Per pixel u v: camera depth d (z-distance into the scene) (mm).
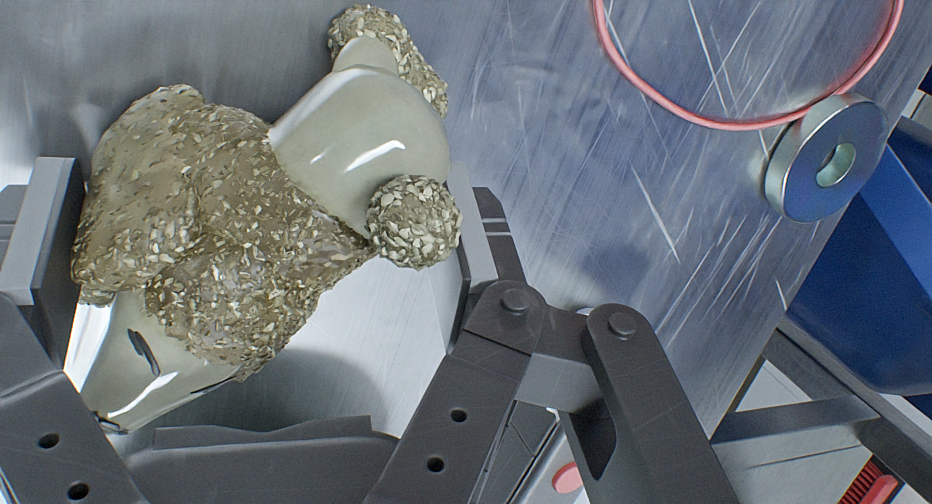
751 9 237
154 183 154
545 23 207
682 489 121
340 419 123
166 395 160
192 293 152
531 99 218
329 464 116
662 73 235
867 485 1685
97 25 159
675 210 271
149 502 108
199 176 156
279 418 239
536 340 138
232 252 154
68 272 151
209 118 160
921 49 286
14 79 157
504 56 207
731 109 257
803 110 272
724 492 122
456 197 165
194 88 165
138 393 157
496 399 122
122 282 153
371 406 255
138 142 159
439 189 149
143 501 102
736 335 333
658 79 235
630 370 137
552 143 230
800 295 627
